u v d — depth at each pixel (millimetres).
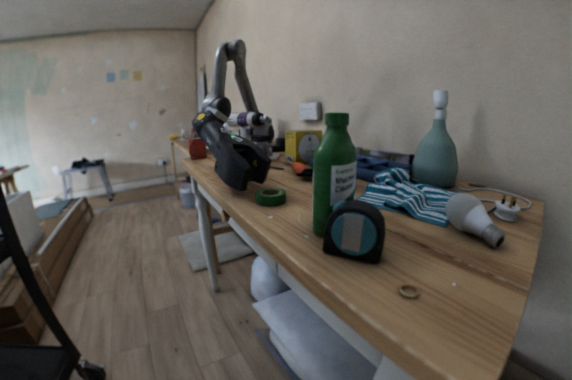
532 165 451
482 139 564
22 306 680
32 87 2078
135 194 3005
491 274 213
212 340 919
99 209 2436
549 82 369
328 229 276
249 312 1102
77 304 995
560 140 377
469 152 608
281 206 449
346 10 872
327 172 297
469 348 134
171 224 2094
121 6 1953
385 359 211
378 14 752
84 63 2410
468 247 274
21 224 963
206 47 2731
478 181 597
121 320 957
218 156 525
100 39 2429
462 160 632
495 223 334
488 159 559
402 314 182
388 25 733
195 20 2780
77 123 2582
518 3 367
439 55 612
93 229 1921
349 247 265
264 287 1077
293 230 352
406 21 669
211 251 1165
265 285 1073
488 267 226
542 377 368
